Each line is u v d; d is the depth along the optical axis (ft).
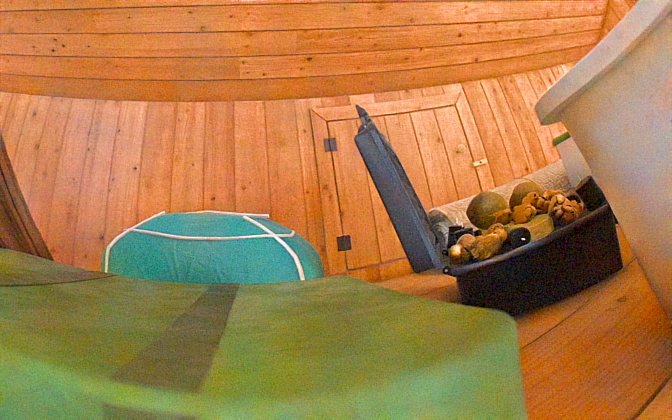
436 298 1.389
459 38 3.762
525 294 0.692
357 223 2.806
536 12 3.767
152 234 1.527
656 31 0.317
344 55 3.691
